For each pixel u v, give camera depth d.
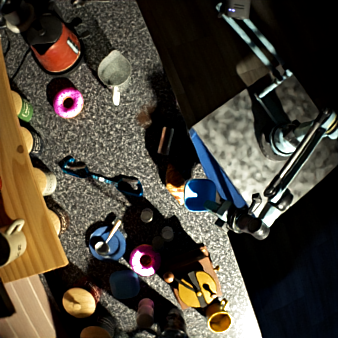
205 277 0.965
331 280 2.054
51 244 0.705
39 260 0.703
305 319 2.041
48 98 1.140
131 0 1.158
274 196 0.856
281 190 0.857
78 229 1.128
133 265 1.095
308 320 2.041
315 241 2.059
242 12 0.794
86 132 1.139
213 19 2.090
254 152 1.300
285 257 2.051
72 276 1.122
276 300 2.041
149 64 1.152
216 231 1.139
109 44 1.151
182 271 1.024
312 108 1.312
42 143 1.119
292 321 2.038
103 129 1.141
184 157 1.144
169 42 2.078
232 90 2.077
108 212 1.133
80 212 1.130
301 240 2.057
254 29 0.942
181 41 2.080
